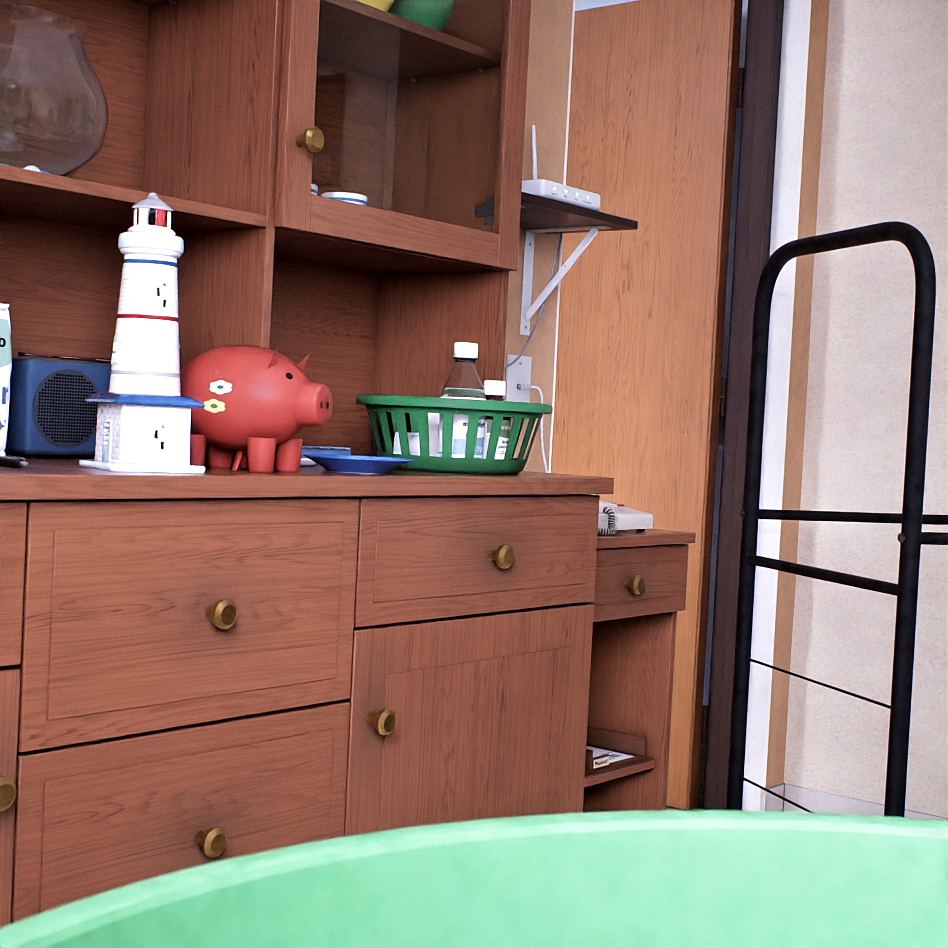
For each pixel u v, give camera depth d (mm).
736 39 3512
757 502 2604
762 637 3531
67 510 1421
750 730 3551
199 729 1568
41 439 1753
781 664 3563
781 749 3590
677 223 3590
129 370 1546
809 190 3523
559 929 542
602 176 3731
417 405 1938
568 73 2738
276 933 478
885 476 3446
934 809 3368
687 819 558
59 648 1421
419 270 2250
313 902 488
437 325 2276
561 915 542
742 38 3803
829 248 2386
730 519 3549
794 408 3530
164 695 1526
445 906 521
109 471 1513
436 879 519
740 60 3806
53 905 1434
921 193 3395
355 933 500
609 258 3717
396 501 1791
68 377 1774
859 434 3487
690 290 3566
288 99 1814
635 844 552
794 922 563
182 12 1928
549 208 2380
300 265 2218
